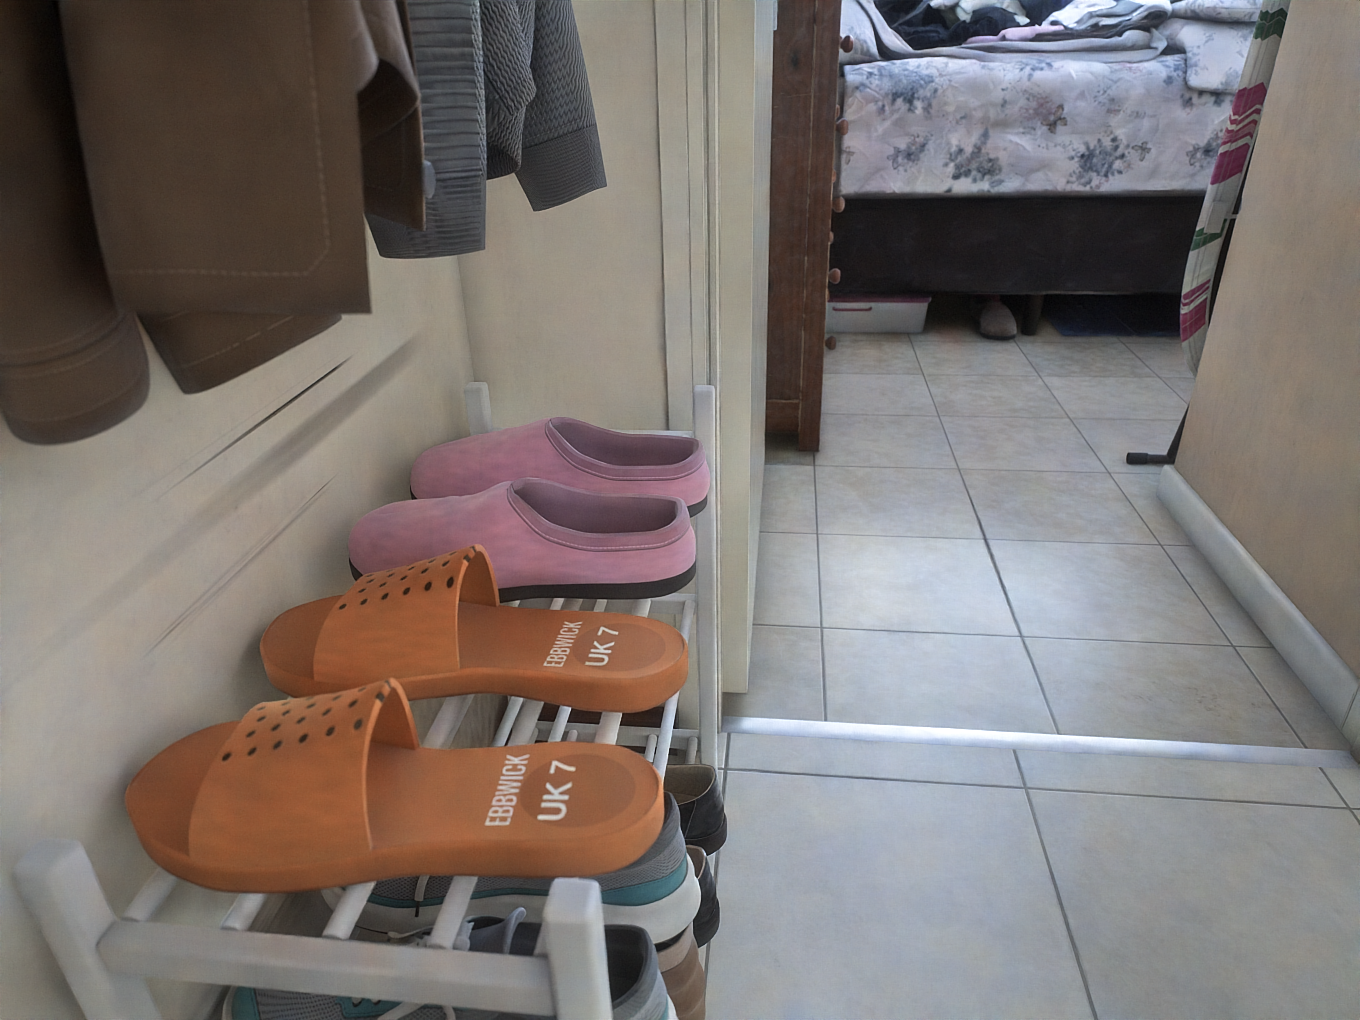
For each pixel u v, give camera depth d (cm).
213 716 58.6
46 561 44.9
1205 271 184.6
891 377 264.6
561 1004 40.7
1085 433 224.5
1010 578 166.1
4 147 34.3
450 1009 52.7
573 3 86.5
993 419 234.1
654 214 94.7
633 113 90.4
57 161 35.8
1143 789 119.4
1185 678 139.5
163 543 53.4
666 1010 55.8
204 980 43.5
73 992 44.9
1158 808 116.5
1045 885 106.5
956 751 126.6
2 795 42.7
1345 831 112.4
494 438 80.6
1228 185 174.6
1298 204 145.4
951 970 97.2
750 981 96.6
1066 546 175.9
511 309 101.3
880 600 160.8
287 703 49.0
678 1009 70.3
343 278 36.3
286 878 44.7
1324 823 113.6
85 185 37.1
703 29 87.5
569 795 47.4
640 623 61.0
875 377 265.0
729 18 96.1
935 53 263.4
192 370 45.4
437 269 93.8
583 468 77.1
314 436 70.2
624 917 65.0
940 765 124.3
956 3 292.8
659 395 104.0
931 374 266.0
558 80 70.8
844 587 164.9
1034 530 181.8
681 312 98.8
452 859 45.1
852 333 304.4
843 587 164.9
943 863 109.7
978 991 95.0
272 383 64.2
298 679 57.5
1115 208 269.7
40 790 44.9
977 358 277.9
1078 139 258.8
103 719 49.0
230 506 59.7
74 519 46.6
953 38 284.3
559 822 45.7
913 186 269.8
